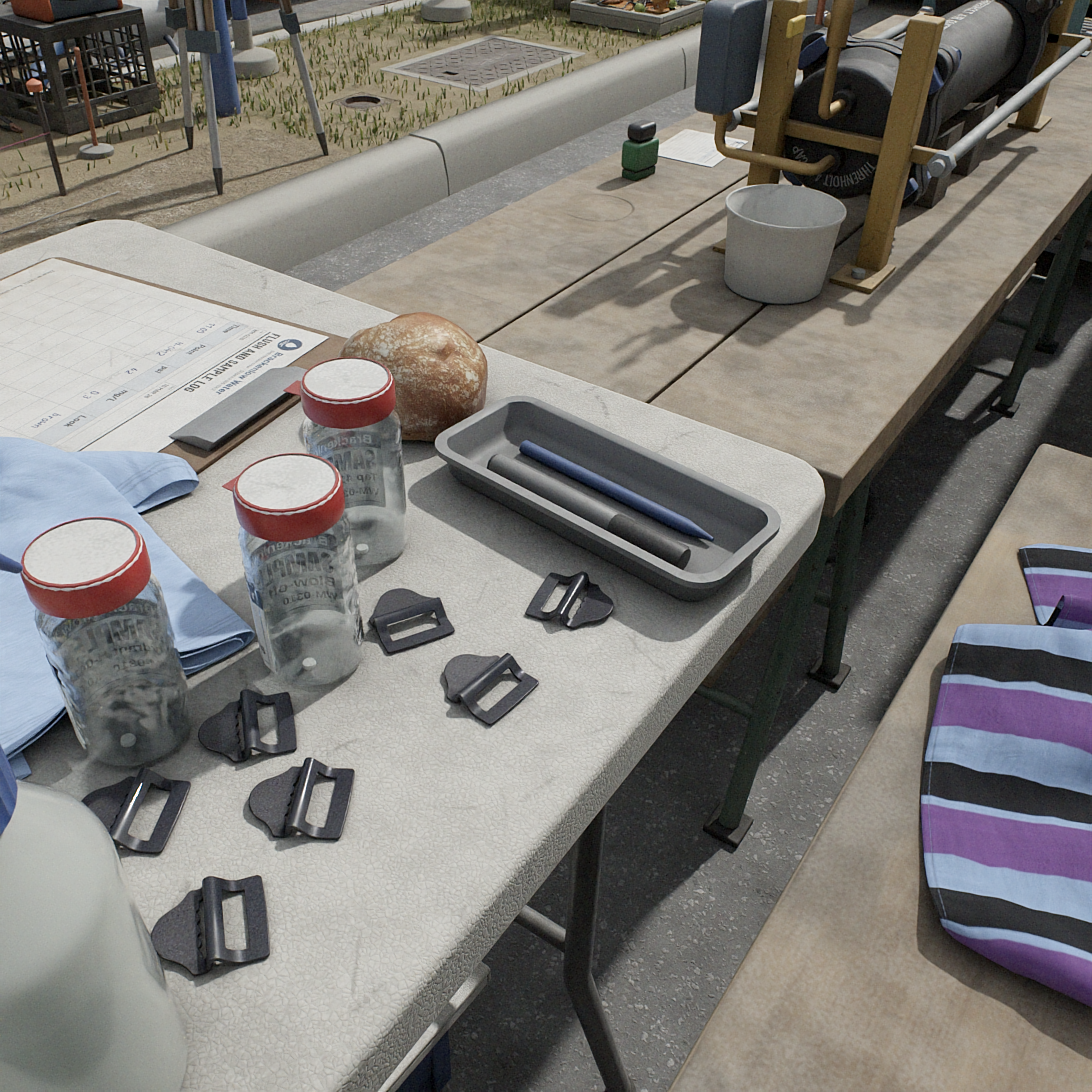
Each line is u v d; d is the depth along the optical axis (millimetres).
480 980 955
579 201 1378
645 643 521
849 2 1048
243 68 3454
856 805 372
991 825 362
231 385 700
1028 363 2151
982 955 324
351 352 650
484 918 409
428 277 1181
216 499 606
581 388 717
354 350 649
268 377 701
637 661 511
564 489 591
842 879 348
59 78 2888
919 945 330
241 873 413
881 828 365
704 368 1032
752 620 1364
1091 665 399
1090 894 338
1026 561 480
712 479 591
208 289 823
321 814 436
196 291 820
